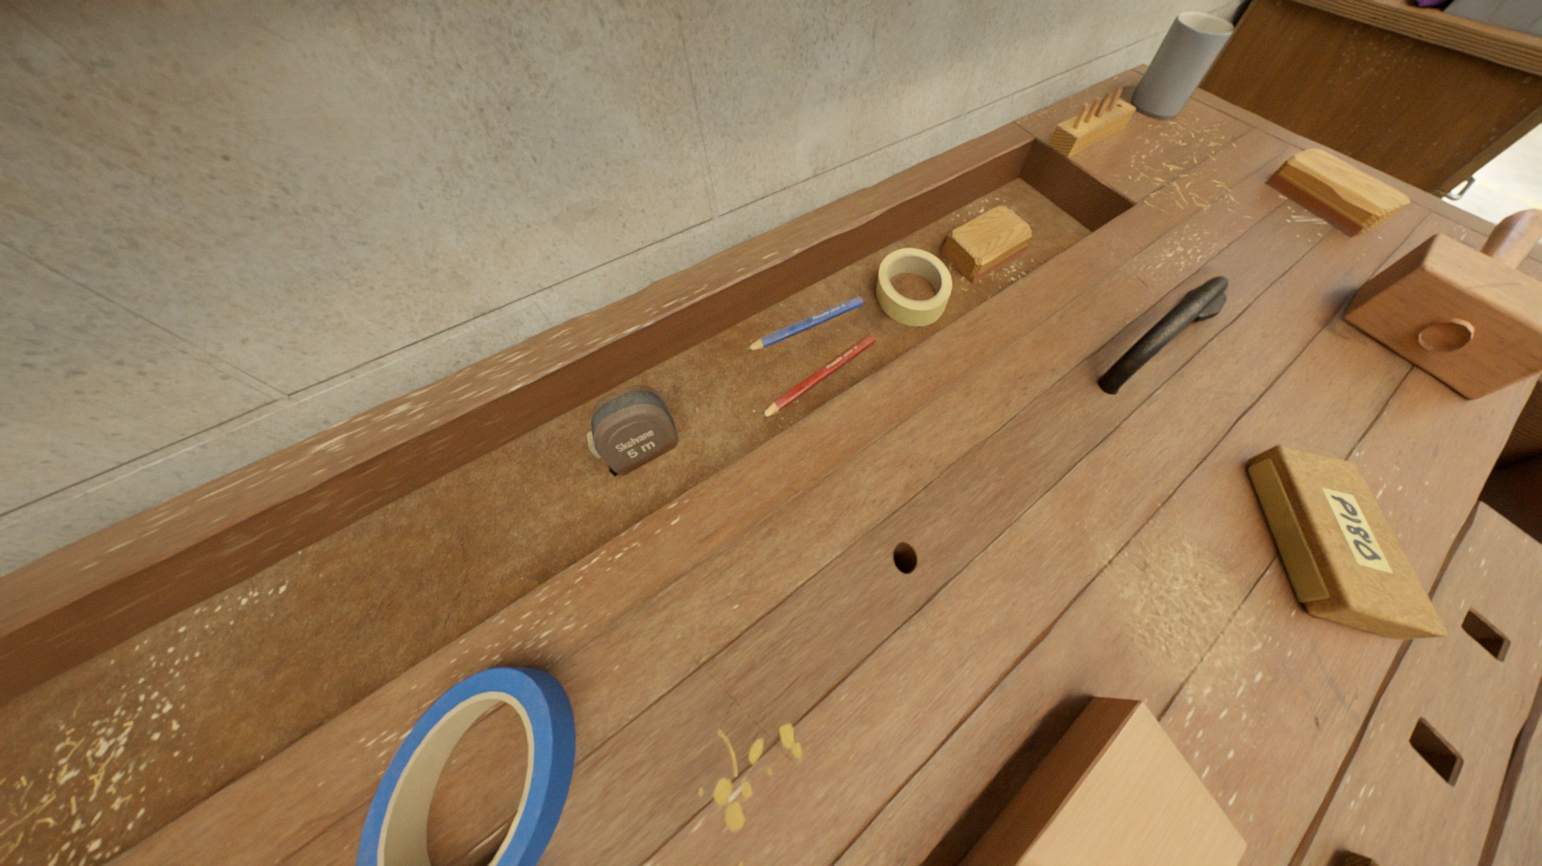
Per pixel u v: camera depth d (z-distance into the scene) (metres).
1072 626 0.255
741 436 0.387
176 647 0.298
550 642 0.251
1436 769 0.225
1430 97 0.664
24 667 0.274
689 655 0.247
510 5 0.252
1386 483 0.304
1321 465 0.281
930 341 0.377
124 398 0.266
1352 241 0.451
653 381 0.421
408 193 0.281
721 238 0.457
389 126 0.256
